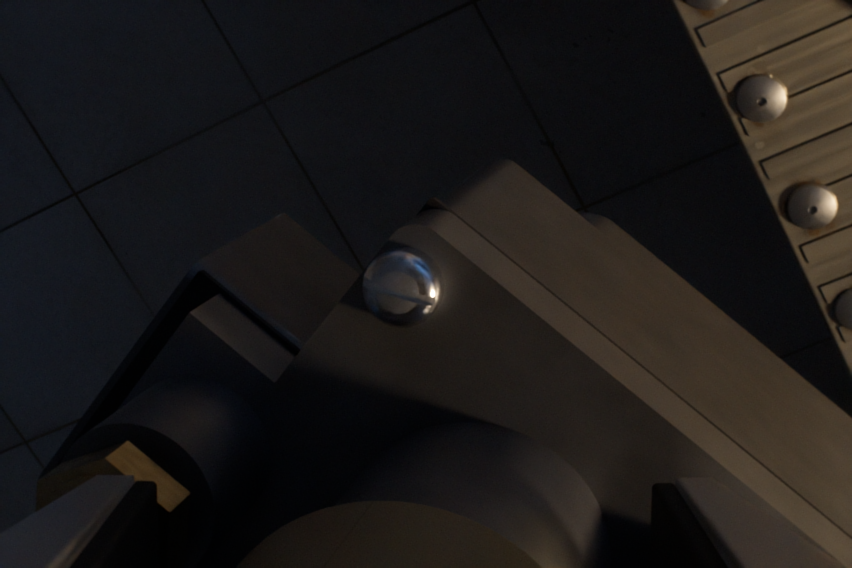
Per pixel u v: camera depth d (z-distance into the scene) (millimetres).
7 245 1466
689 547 113
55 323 1497
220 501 143
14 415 1553
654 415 147
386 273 146
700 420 153
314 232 1412
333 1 1313
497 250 156
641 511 149
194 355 156
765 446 161
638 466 148
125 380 168
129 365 168
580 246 177
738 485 146
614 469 149
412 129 1354
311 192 1395
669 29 1281
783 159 498
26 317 1499
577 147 1339
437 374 151
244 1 1324
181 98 1372
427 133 1354
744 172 1327
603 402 148
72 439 172
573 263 170
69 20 1354
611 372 147
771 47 483
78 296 1479
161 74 1365
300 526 121
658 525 128
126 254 1451
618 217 1363
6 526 1620
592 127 1329
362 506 121
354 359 152
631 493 149
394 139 1361
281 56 1341
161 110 1380
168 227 1432
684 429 148
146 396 151
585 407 148
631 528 150
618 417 148
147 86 1372
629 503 149
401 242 149
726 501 123
